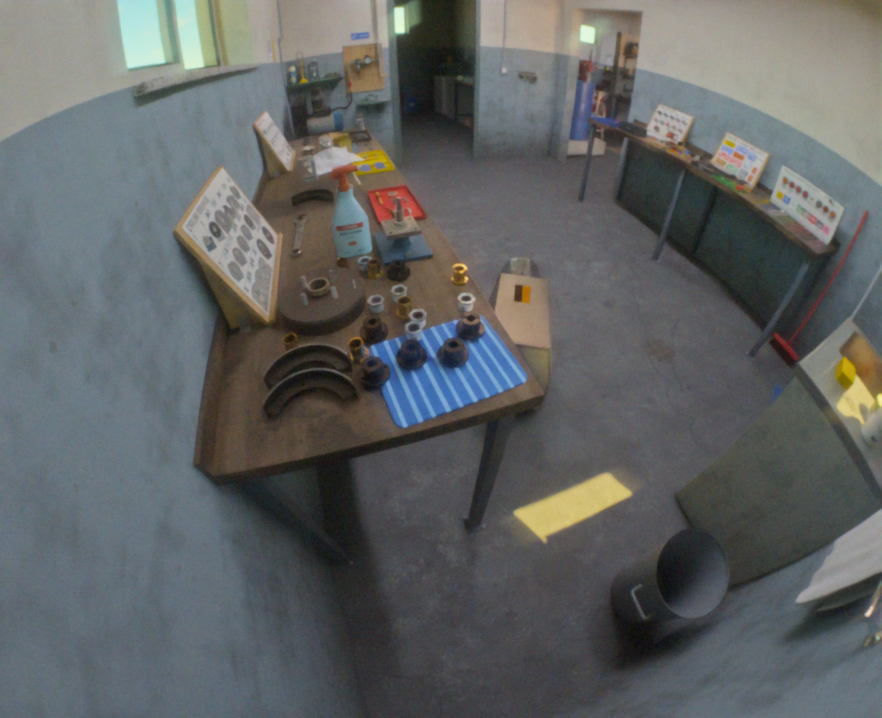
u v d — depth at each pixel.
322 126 2.534
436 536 1.283
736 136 1.876
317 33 2.720
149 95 0.435
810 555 0.573
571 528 1.274
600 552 1.190
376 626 1.034
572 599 1.073
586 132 4.351
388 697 0.842
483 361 0.711
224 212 0.789
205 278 0.720
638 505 1.309
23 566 0.113
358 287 0.825
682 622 0.919
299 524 0.824
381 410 0.639
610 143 5.493
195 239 0.621
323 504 1.371
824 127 1.083
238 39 1.292
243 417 0.625
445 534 1.288
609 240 2.839
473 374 0.689
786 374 1.738
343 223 0.916
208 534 0.469
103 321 0.334
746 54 1.399
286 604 0.656
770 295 2.023
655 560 0.826
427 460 1.518
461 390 0.663
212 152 0.820
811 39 0.785
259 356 0.735
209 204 0.726
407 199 1.264
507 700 0.823
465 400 0.647
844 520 0.483
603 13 6.071
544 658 0.925
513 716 0.775
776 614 0.451
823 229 1.304
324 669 0.671
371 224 1.136
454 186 3.616
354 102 3.411
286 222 1.188
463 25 5.492
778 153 1.566
